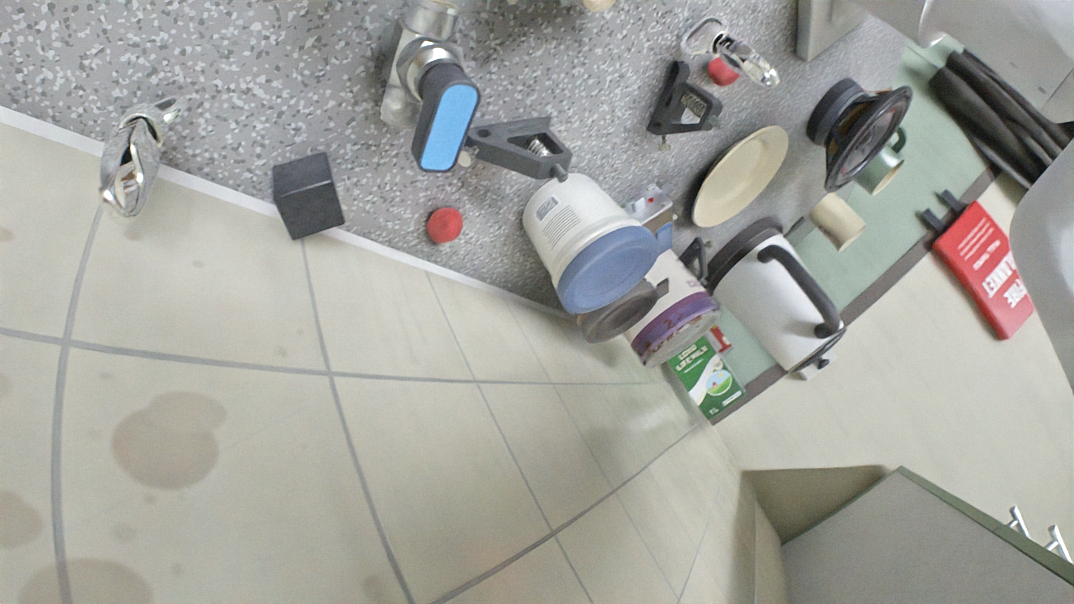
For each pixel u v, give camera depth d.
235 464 0.096
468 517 0.157
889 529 0.431
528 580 0.154
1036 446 0.415
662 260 0.403
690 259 0.492
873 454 0.647
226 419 0.102
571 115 0.230
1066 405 0.381
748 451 0.799
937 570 0.266
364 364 0.171
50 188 0.076
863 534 0.480
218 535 0.078
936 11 0.136
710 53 0.198
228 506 0.086
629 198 0.336
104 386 0.072
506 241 0.305
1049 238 0.112
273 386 0.125
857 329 0.717
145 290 0.099
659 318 0.380
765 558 0.514
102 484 0.059
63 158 0.084
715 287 0.600
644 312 0.364
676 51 0.218
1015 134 0.463
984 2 0.101
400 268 0.251
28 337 0.056
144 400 0.082
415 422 0.173
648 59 0.216
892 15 0.165
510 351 0.299
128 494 0.064
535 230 0.273
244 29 0.108
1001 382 0.500
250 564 0.080
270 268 0.158
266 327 0.138
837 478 0.680
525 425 0.245
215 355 0.112
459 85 0.110
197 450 0.088
